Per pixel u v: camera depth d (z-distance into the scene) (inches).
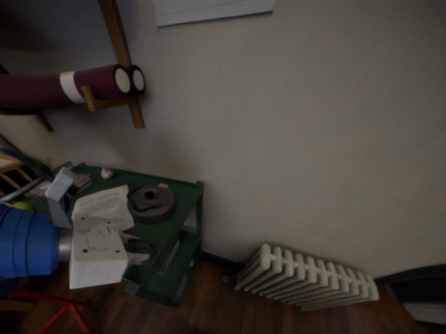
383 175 11.47
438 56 6.80
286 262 22.76
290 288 26.33
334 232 20.00
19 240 4.15
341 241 20.82
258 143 14.36
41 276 39.68
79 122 18.55
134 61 10.86
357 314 35.66
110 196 17.20
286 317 36.23
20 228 4.24
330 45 7.16
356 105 8.71
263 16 7.13
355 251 21.23
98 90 9.41
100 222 8.99
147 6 8.12
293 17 6.88
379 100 8.09
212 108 12.98
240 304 38.56
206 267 45.88
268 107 11.35
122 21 8.95
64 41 10.97
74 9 9.42
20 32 11.82
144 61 10.73
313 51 7.52
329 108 9.58
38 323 30.53
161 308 37.08
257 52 8.44
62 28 10.41
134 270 10.95
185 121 14.88
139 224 14.29
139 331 32.99
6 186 26.49
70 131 20.53
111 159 23.63
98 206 15.84
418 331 31.89
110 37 9.39
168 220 14.82
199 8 7.52
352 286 19.95
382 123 8.85
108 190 18.20
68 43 10.97
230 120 13.42
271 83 9.79
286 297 32.93
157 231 13.75
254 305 38.45
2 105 14.17
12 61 14.08
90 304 36.08
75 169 22.97
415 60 6.92
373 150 10.38
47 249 5.03
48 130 20.69
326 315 36.14
